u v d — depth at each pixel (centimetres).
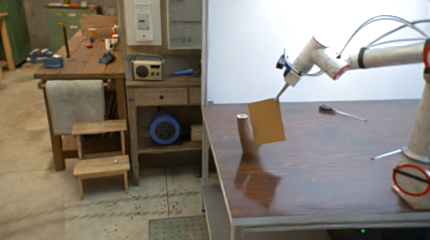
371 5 234.1
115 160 291.7
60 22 658.3
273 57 239.1
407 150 130.5
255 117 172.0
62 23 659.3
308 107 242.8
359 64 147.7
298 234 217.4
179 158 331.8
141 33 274.3
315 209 139.3
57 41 669.2
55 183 306.7
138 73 275.8
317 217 136.9
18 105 472.6
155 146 299.9
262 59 238.8
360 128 211.8
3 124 417.0
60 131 297.2
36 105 474.0
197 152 332.4
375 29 240.1
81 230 253.3
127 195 290.9
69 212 271.4
